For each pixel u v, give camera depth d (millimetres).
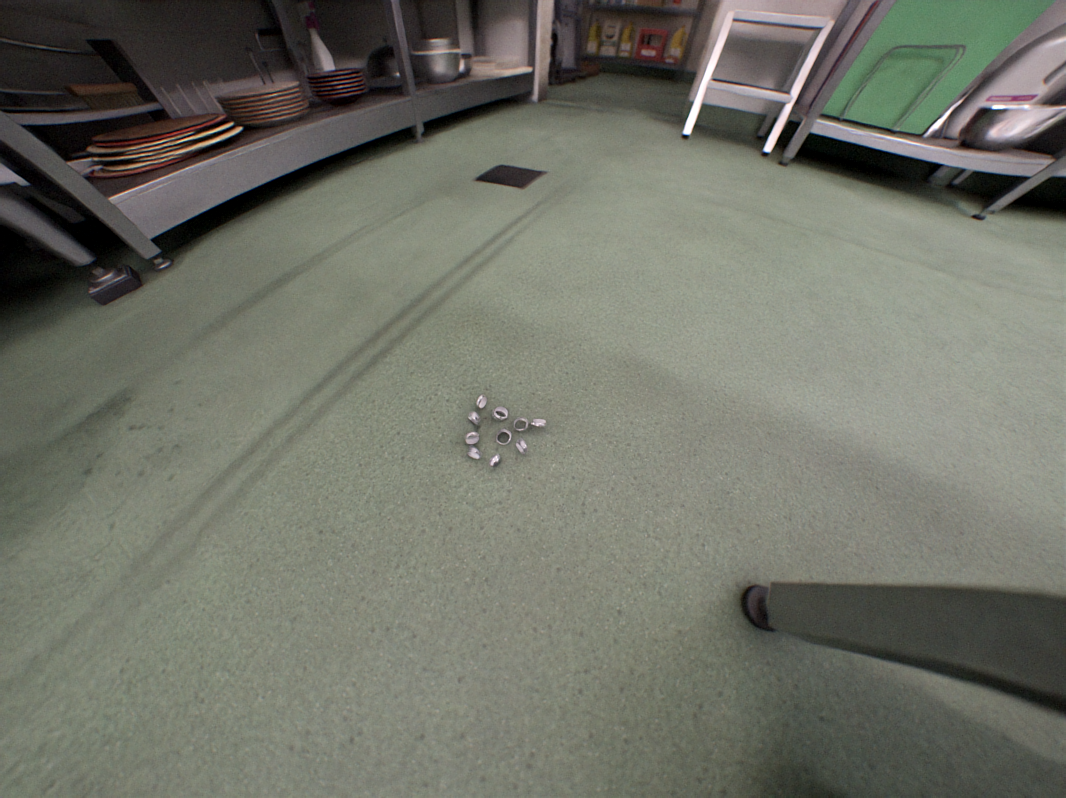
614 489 311
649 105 1738
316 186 824
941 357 443
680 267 564
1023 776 181
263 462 321
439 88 1050
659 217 696
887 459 331
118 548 259
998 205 835
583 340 439
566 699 214
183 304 496
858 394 390
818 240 673
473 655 229
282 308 481
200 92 821
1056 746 189
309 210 719
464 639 236
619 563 270
